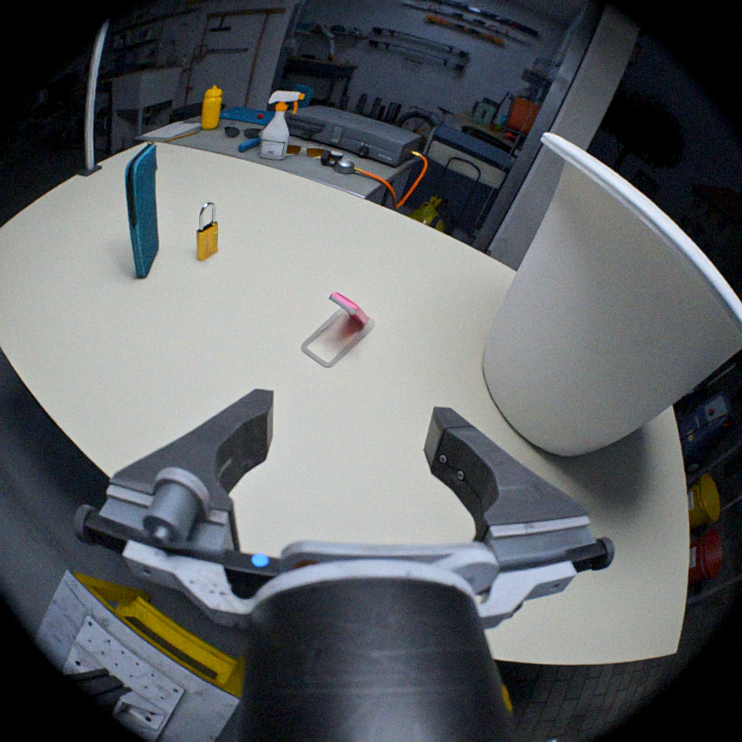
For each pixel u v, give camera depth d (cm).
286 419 37.8
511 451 43.3
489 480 12.4
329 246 60.3
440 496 36.9
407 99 366.6
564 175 30.7
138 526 7.3
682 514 44.0
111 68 187.9
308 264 55.5
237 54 182.0
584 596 31.7
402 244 67.4
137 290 42.6
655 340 25.0
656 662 73.8
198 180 66.3
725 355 21.9
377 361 46.6
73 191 54.8
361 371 44.8
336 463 36.3
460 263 69.2
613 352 28.9
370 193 89.0
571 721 59.0
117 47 150.4
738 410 281.2
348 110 400.5
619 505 42.0
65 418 28.5
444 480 15.1
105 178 60.6
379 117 333.4
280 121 81.0
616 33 77.9
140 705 21.2
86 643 26.4
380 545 7.1
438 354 50.6
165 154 73.7
